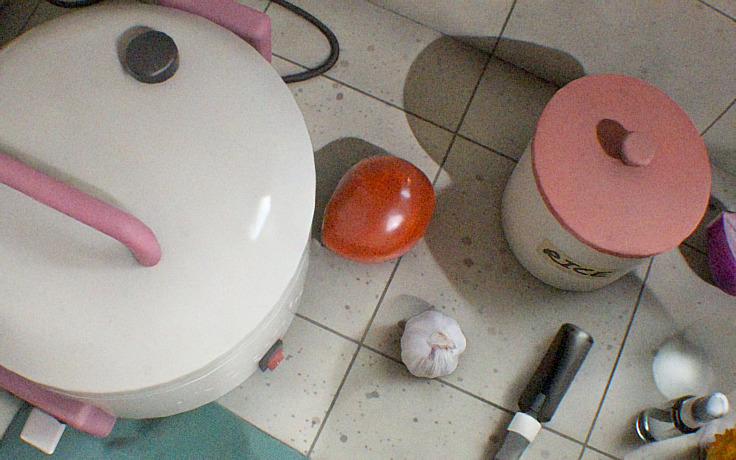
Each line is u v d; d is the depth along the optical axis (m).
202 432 0.674
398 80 0.770
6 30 0.775
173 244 0.486
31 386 0.558
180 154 0.499
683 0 0.587
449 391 0.693
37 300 0.476
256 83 0.528
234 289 0.493
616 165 0.605
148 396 0.528
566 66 0.740
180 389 0.536
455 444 0.681
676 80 0.678
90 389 0.492
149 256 0.466
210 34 0.540
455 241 0.729
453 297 0.715
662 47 0.650
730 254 0.675
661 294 0.722
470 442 0.681
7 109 0.507
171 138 0.501
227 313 0.495
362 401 0.689
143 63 0.504
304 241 0.523
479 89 0.771
